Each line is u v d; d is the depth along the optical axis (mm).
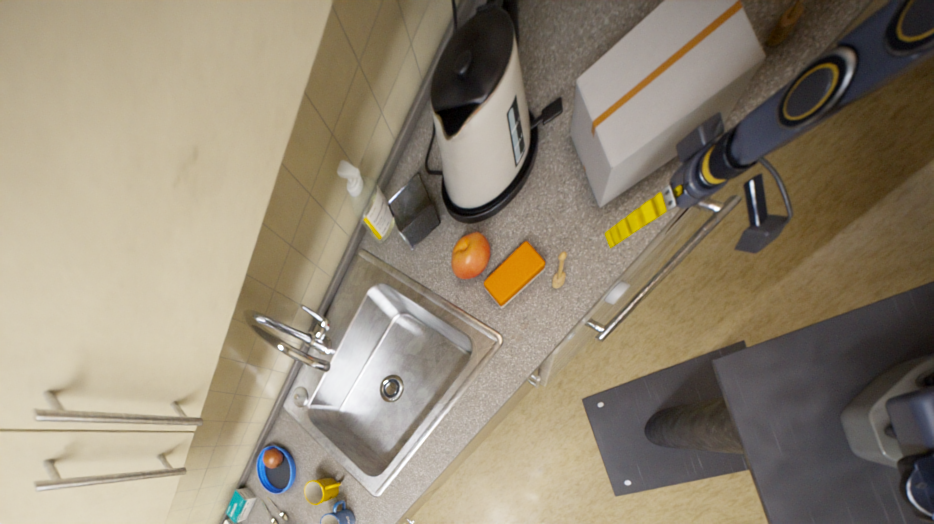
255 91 251
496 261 638
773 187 931
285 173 581
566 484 1354
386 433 1028
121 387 344
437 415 759
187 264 304
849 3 385
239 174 282
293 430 1040
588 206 547
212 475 1076
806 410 438
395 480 858
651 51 417
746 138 285
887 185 832
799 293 938
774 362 446
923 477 298
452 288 693
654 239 523
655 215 365
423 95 640
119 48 195
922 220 814
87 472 389
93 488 412
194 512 1159
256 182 295
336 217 714
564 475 1352
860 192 855
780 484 463
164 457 448
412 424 971
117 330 303
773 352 445
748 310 997
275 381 960
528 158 569
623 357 1181
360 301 820
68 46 183
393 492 868
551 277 593
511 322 642
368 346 965
